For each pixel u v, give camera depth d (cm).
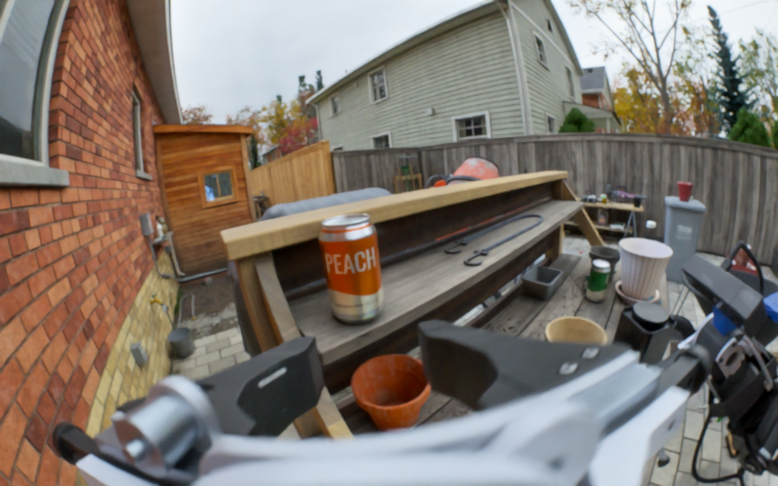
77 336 56.2
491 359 6.6
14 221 28.5
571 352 5.5
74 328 55.7
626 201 327.5
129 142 181.9
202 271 408.8
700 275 13.8
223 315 262.9
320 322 32.0
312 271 40.2
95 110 95.7
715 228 196.8
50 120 50.2
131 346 108.7
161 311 207.0
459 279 40.1
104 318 86.2
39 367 27.2
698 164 206.7
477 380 7.5
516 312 70.3
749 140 133.0
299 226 32.3
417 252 53.4
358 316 29.9
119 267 126.4
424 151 672.1
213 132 387.6
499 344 7.5
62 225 61.3
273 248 30.7
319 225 34.0
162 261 276.1
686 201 167.7
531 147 450.0
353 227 28.1
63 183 60.7
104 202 115.3
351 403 48.5
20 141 47.5
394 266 48.5
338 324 31.3
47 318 39.7
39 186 43.6
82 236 80.1
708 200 202.3
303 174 677.0
